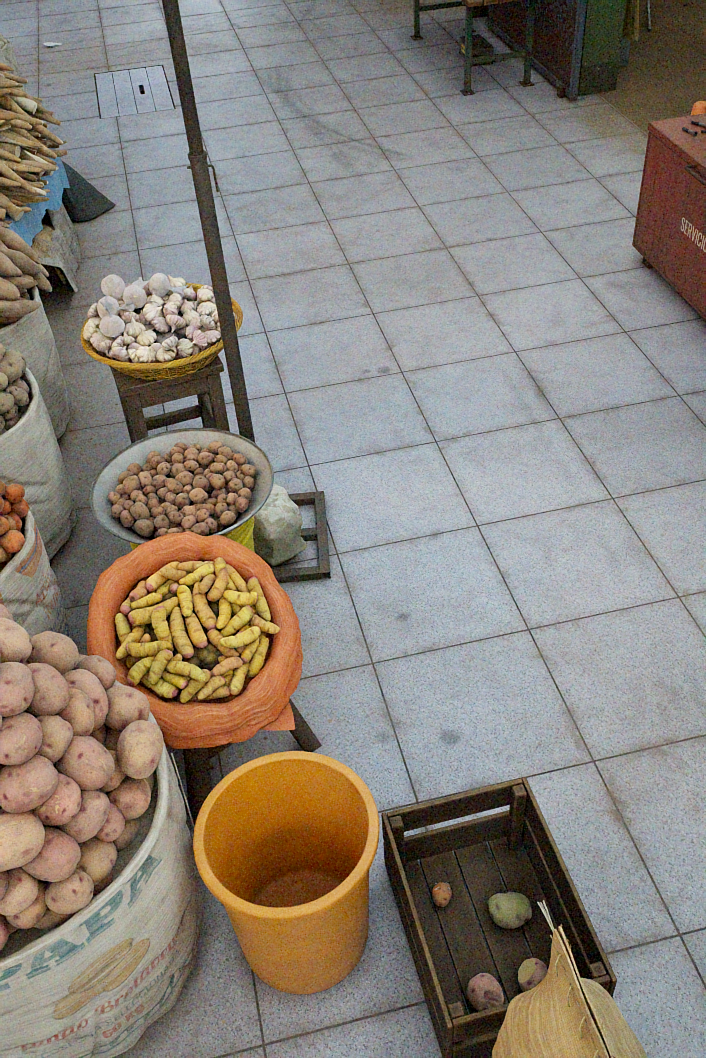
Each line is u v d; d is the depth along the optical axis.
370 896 1.989
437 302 3.678
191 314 2.652
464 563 2.665
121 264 4.035
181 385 2.692
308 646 2.480
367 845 1.663
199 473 2.356
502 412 3.155
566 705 2.305
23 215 3.433
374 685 2.378
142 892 1.565
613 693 2.323
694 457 2.937
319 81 5.484
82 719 1.502
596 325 3.499
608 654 2.409
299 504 2.874
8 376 2.485
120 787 1.573
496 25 5.868
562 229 4.045
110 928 1.526
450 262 3.896
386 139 4.835
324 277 3.865
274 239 4.125
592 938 1.695
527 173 4.458
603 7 4.851
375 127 4.955
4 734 1.378
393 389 3.282
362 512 2.840
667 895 1.958
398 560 2.688
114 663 1.942
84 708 1.509
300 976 1.791
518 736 2.249
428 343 3.476
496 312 3.602
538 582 2.598
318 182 4.514
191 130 2.166
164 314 2.650
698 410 3.104
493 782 2.165
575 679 2.359
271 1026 1.818
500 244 3.981
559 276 3.767
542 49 5.292
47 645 1.569
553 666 2.391
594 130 4.768
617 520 2.756
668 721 2.257
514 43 5.619
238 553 2.095
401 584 2.621
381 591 2.606
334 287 3.803
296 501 2.865
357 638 2.491
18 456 2.482
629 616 2.495
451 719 2.293
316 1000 1.847
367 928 1.889
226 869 1.837
